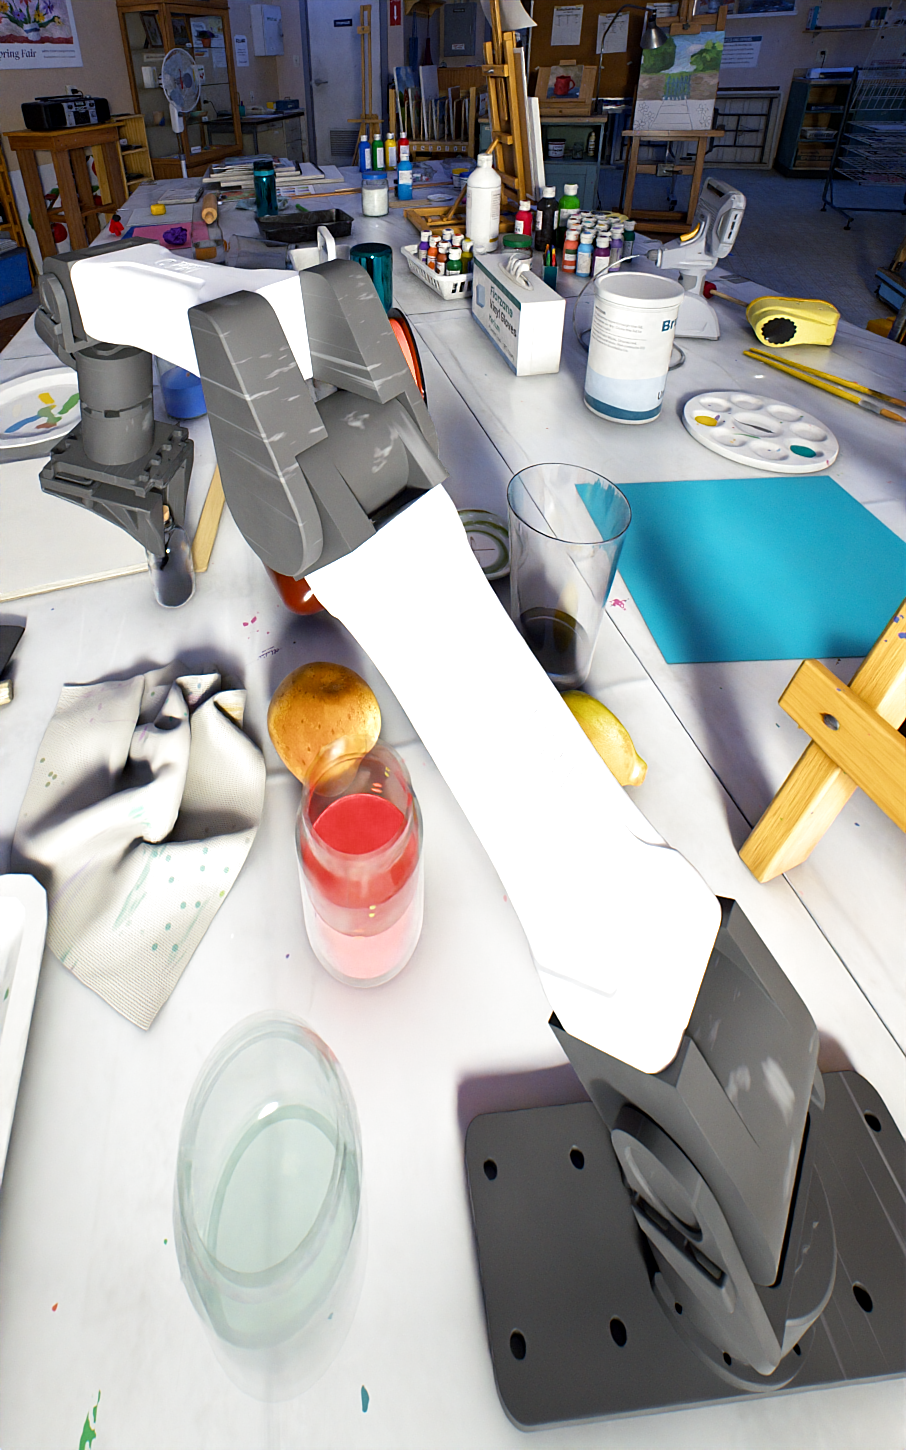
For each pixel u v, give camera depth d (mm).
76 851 385
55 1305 249
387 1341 240
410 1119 290
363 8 4428
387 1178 275
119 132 4170
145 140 4112
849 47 5667
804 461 715
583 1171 268
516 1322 237
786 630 522
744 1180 191
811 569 581
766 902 358
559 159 4111
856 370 930
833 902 357
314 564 269
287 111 6058
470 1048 310
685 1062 201
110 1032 320
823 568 582
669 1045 204
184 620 556
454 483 721
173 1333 243
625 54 4625
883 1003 319
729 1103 200
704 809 403
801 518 644
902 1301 238
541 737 241
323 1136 286
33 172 3524
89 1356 239
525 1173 268
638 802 408
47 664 520
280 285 296
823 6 5632
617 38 4607
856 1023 313
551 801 231
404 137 2741
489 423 834
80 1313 248
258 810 405
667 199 5059
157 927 356
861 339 1025
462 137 4265
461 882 372
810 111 5434
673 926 225
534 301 912
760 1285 204
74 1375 236
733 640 515
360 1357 237
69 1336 243
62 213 3954
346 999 328
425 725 259
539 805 229
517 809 230
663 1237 203
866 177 4140
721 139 6209
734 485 696
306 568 259
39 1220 268
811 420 792
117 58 4337
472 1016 320
